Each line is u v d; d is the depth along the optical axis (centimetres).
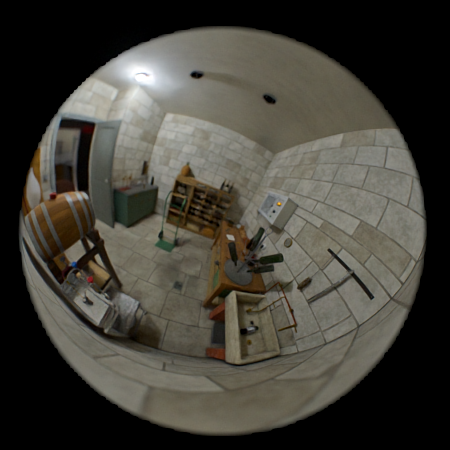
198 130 181.8
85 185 161.9
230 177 244.8
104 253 61.1
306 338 37.8
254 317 85.1
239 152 212.2
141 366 12.2
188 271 178.2
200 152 211.8
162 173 232.9
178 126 171.6
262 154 211.5
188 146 202.2
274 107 68.7
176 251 204.8
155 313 94.0
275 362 30.1
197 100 95.1
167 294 124.9
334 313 31.8
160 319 90.9
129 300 63.8
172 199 249.6
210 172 238.4
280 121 89.8
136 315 78.2
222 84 53.8
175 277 155.4
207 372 24.2
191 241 254.9
